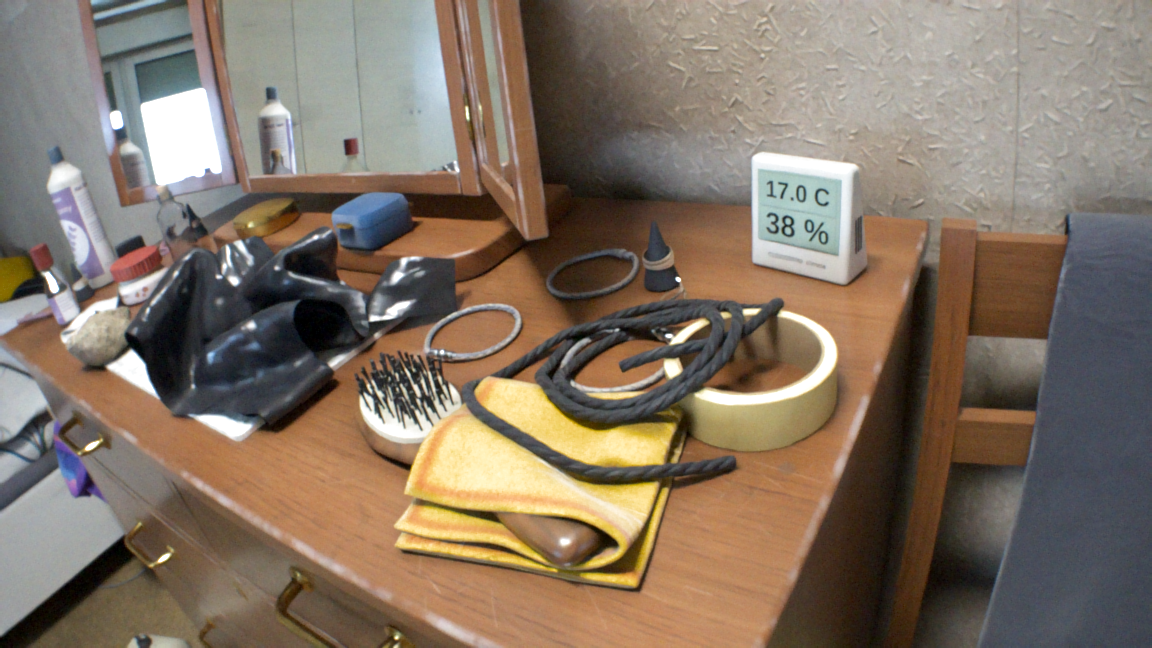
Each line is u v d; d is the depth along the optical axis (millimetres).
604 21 625
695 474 329
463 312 528
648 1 592
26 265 2275
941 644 788
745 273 510
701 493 326
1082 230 419
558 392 373
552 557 282
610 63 645
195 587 755
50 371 597
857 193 445
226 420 449
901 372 570
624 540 278
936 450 525
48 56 1353
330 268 566
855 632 626
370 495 365
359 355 505
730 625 258
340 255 650
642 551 295
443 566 312
